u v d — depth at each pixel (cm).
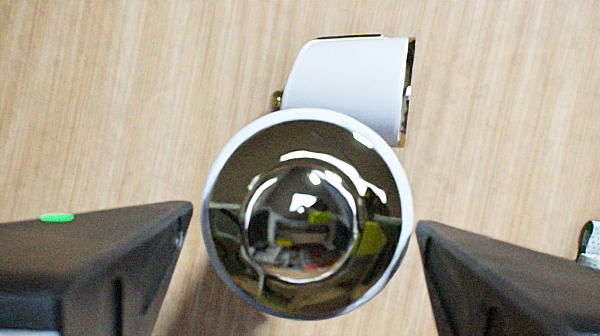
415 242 24.8
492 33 24.6
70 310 5.4
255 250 8.1
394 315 24.8
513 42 24.6
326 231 7.8
